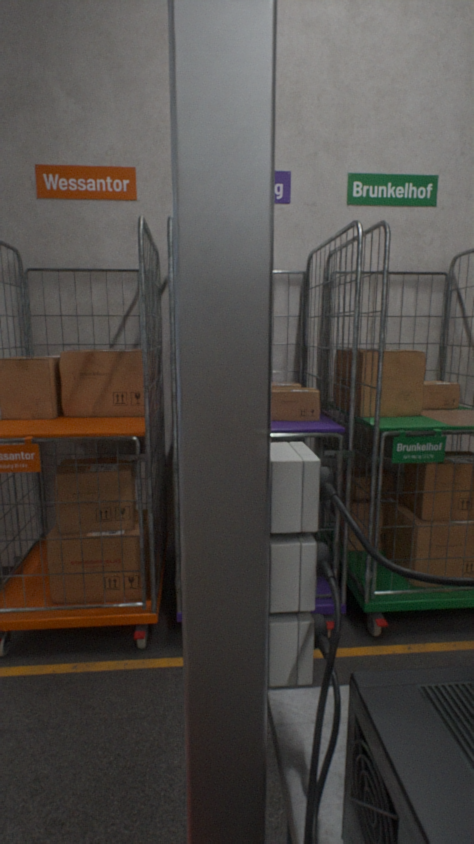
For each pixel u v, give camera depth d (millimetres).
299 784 480
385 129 2398
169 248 1639
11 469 1741
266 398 433
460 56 2362
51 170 2305
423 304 2584
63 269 2361
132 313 2467
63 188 2324
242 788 513
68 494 1919
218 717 493
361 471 2497
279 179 2398
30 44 2200
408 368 2065
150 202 2372
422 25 2322
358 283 1715
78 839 1225
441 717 346
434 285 2569
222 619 472
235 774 509
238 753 504
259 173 396
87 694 1718
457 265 2559
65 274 2403
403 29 2318
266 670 489
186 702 488
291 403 1991
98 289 2430
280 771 511
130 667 1857
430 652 1943
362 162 2419
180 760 1452
